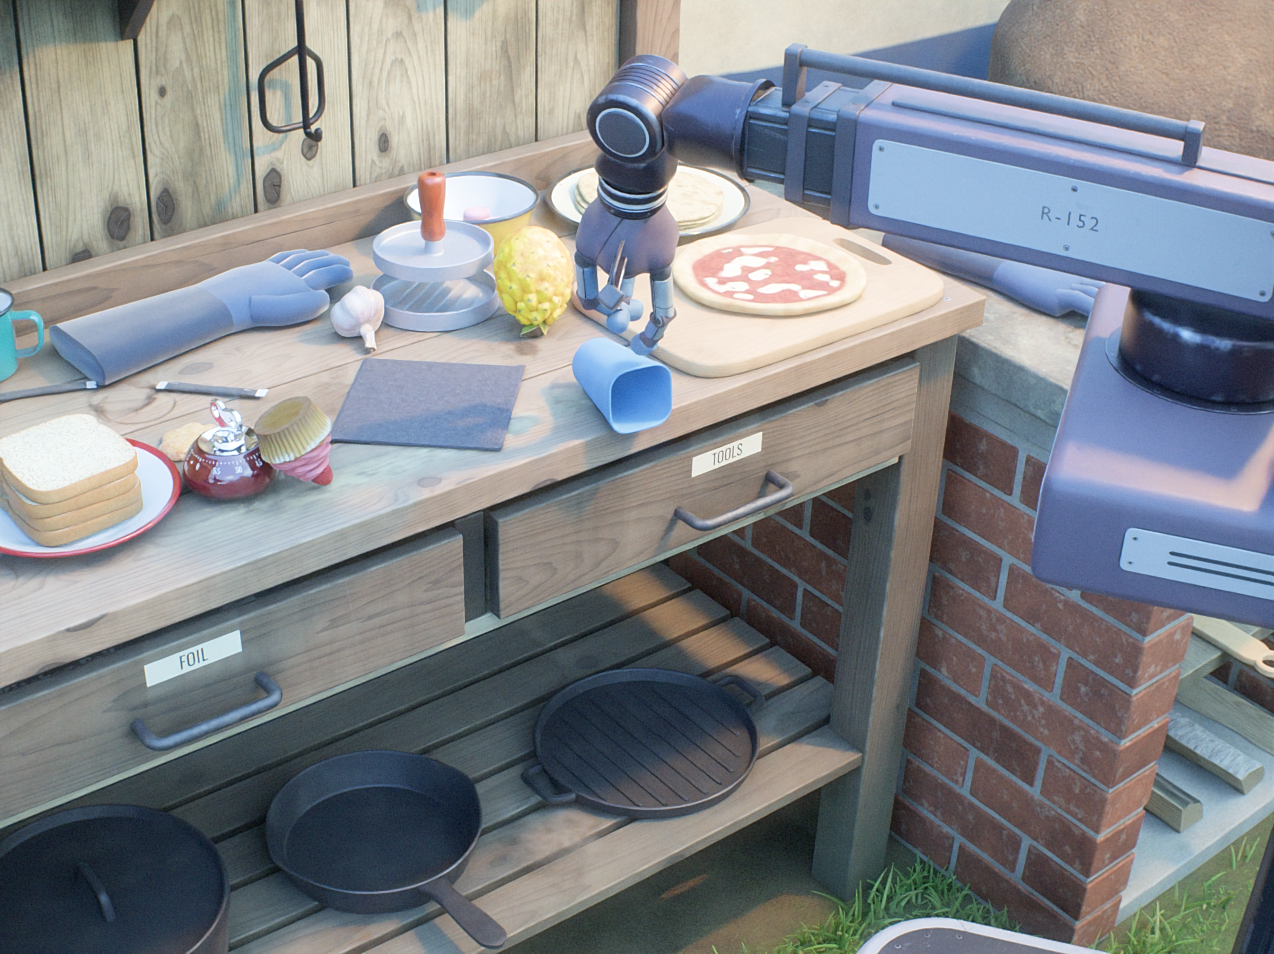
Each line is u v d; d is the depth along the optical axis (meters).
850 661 2.209
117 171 1.851
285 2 1.886
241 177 1.949
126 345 1.739
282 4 1.885
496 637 2.444
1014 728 2.220
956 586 2.225
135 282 1.889
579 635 2.461
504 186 2.060
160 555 1.483
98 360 1.715
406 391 1.723
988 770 2.277
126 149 1.847
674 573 2.584
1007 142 1.284
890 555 2.087
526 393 1.732
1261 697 2.683
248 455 1.545
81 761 1.474
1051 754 2.178
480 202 2.073
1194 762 2.560
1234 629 2.203
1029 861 2.263
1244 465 1.202
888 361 1.966
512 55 2.101
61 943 1.763
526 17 2.089
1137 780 2.141
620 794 2.164
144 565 1.469
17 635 1.381
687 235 2.018
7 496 1.521
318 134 1.880
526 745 2.250
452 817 2.123
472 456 1.629
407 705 2.316
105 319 1.782
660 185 1.481
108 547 1.460
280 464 1.531
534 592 1.724
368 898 1.956
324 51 1.943
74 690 1.439
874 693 2.192
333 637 1.590
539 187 2.174
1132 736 2.086
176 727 1.523
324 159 2.006
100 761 1.486
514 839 2.101
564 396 1.728
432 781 2.150
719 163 1.414
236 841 2.083
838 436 1.906
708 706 2.313
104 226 1.870
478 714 2.301
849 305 1.874
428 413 1.688
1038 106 1.295
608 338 1.836
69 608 1.414
